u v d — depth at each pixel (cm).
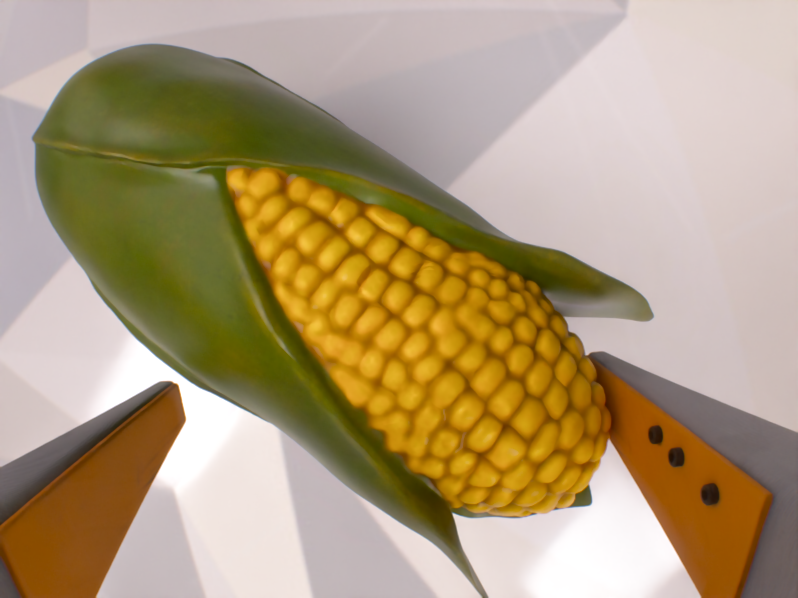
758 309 19.3
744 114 19.1
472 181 19.5
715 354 19.4
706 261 19.3
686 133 19.2
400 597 20.0
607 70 19.2
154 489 20.1
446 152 19.5
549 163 19.4
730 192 19.2
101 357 20.1
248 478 20.0
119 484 7.4
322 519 20.0
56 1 19.8
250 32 19.6
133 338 20.0
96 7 19.7
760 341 19.3
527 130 19.4
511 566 19.8
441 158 19.5
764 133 19.1
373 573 20.0
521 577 19.8
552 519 19.7
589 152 19.3
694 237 19.3
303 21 19.5
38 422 20.2
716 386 19.4
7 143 20.0
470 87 19.4
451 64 19.4
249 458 20.0
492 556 19.8
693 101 19.1
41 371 20.2
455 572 19.9
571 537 19.7
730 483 5.2
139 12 19.7
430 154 19.5
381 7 19.4
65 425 20.2
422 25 19.4
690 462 6.2
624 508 19.6
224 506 20.1
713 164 19.2
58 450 6.6
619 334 19.5
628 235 19.4
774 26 18.9
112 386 20.1
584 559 19.7
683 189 19.3
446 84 19.4
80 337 20.1
